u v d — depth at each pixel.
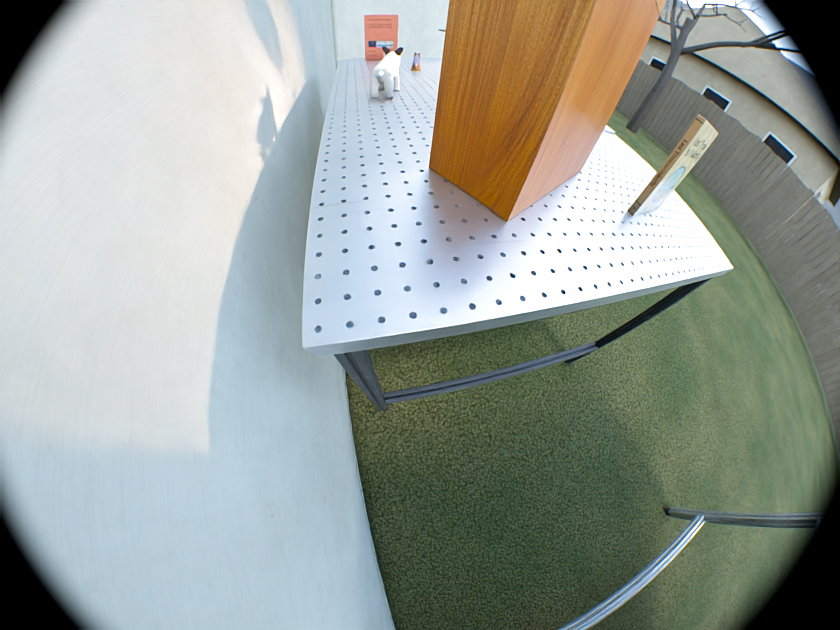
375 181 0.276
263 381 0.272
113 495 0.053
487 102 0.180
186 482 0.108
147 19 0.054
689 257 0.281
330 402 0.595
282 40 0.347
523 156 0.191
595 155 0.408
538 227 0.258
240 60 0.205
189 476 0.113
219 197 0.208
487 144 0.211
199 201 0.173
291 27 0.392
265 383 0.276
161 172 0.119
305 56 0.577
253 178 0.292
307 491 0.306
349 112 0.394
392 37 0.644
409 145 0.328
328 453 0.470
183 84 0.119
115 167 0.077
